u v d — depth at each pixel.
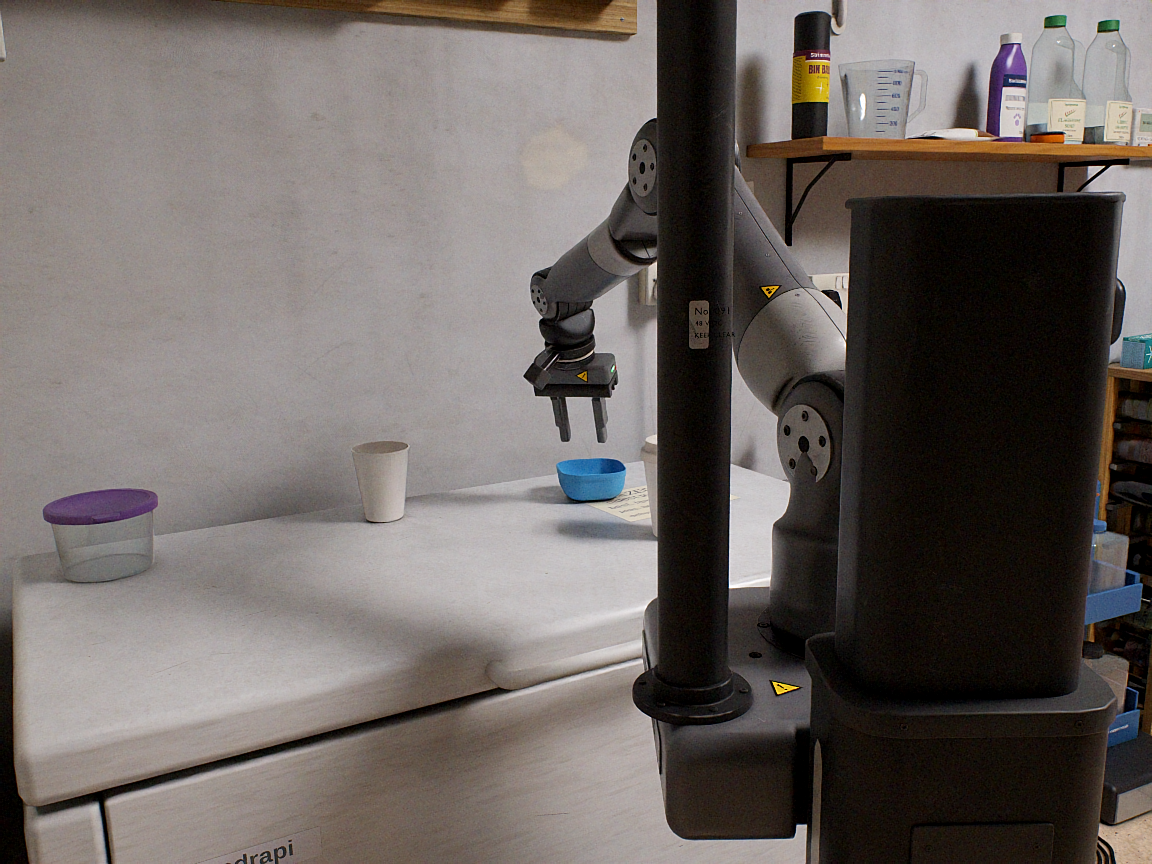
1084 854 0.598
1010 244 0.535
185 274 1.387
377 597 1.105
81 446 1.361
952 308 0.542
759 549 1.240
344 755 0.933
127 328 1.363
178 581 1.167
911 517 0.568
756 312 0.877
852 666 0.615
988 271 0.538
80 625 1.042
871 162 1.960
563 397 1.425
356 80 1.454
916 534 0.569
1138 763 2.151
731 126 0.653
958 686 0.588
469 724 0.994
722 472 0.697
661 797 1.133
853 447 0.603
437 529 1.346
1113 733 2.211
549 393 1.398
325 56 1.428
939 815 0.589
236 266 1.419
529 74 1.581
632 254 1.115
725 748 0.686
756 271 0.897
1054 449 0.559
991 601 0.577
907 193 2.021
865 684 0.603
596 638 1.046
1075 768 0.583
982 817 0.589
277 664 0.941
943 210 0.532
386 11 1.439
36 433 1.332
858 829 0.600
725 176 0.655
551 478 1.601
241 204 1.407
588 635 1.040
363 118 1.468
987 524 0.568
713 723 0.709
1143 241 2.423
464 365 1.614
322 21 1.418
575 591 1.112
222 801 0.884
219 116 1.373
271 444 1.487
